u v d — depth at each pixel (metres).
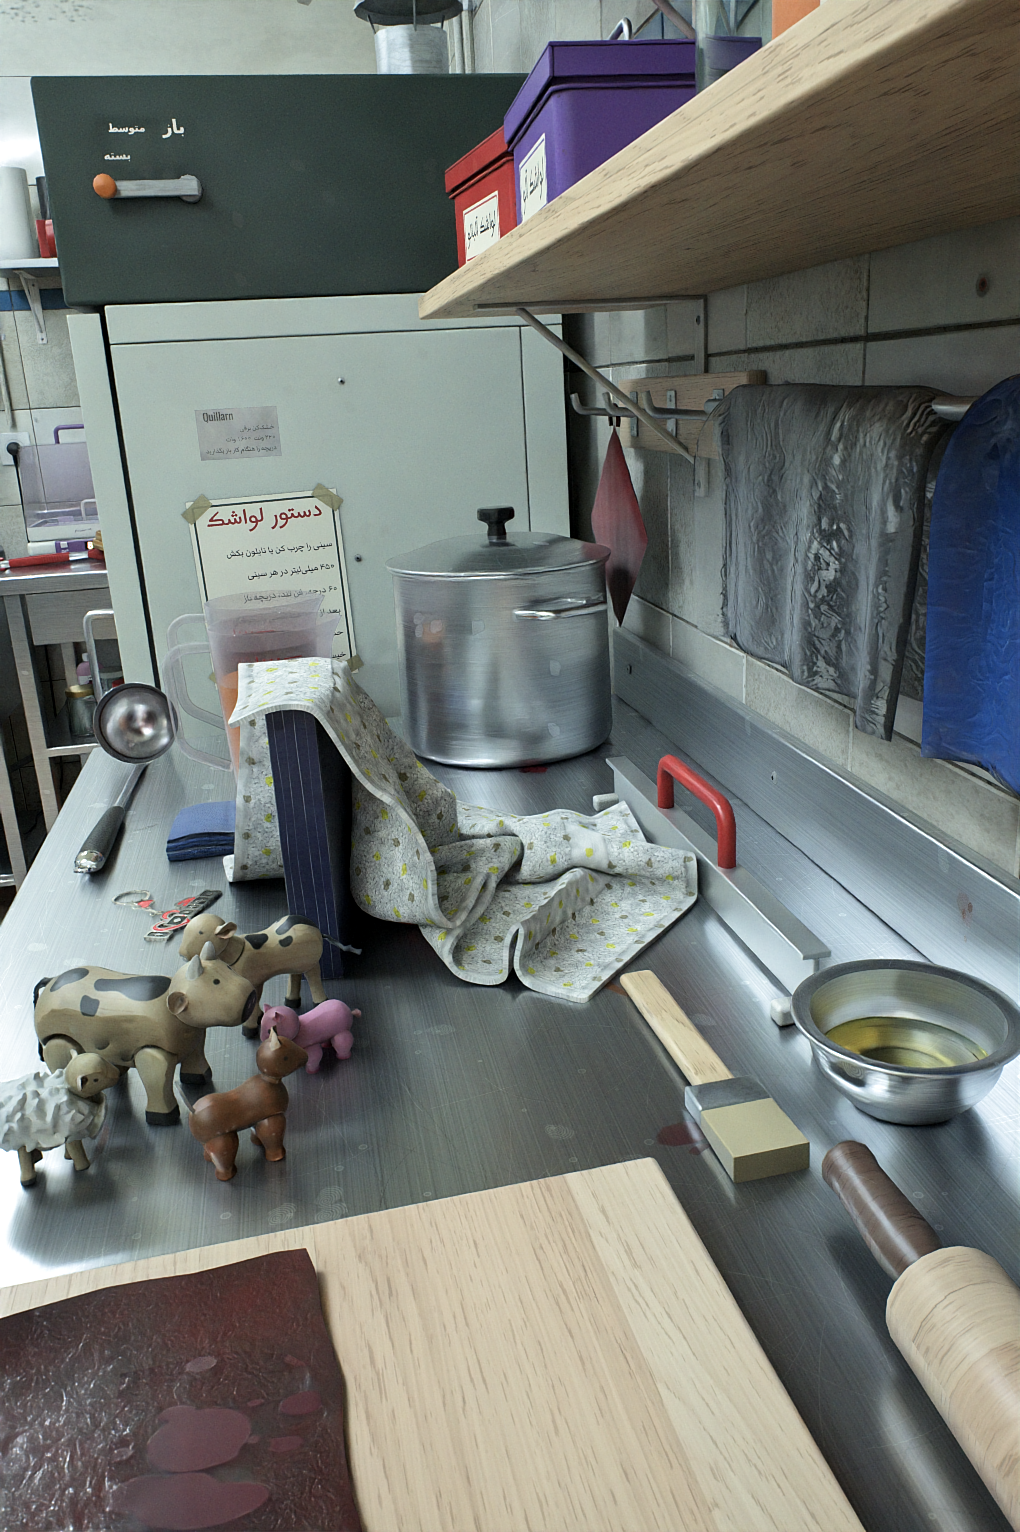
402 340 1.309
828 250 0.694
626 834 0.924
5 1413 0.395
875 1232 0.450
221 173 1.226
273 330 1.279
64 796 3.438
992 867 0.649
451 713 1.107
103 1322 0.429
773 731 0.919
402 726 1.284
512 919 0.779
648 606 1.267
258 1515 0.355
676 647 1.187
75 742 2.843
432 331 1.313
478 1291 0.441
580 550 1.115
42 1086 0.546
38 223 1.292
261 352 1.283
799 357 0.839
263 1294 0.439
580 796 1.034
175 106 1.200
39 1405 0.398
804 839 0.876
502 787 1.068
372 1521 0.353
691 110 0.386
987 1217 0.496
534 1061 0.630
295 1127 0.584
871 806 0.764
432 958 0.751
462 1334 0.422
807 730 0.896
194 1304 0.435
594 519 1.285
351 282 1.281
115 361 1.257
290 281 1.269
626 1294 0.436
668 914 0.787
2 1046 0.674
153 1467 0.373
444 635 1.086
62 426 2.988
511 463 1.372
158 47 2.948
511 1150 0.557
